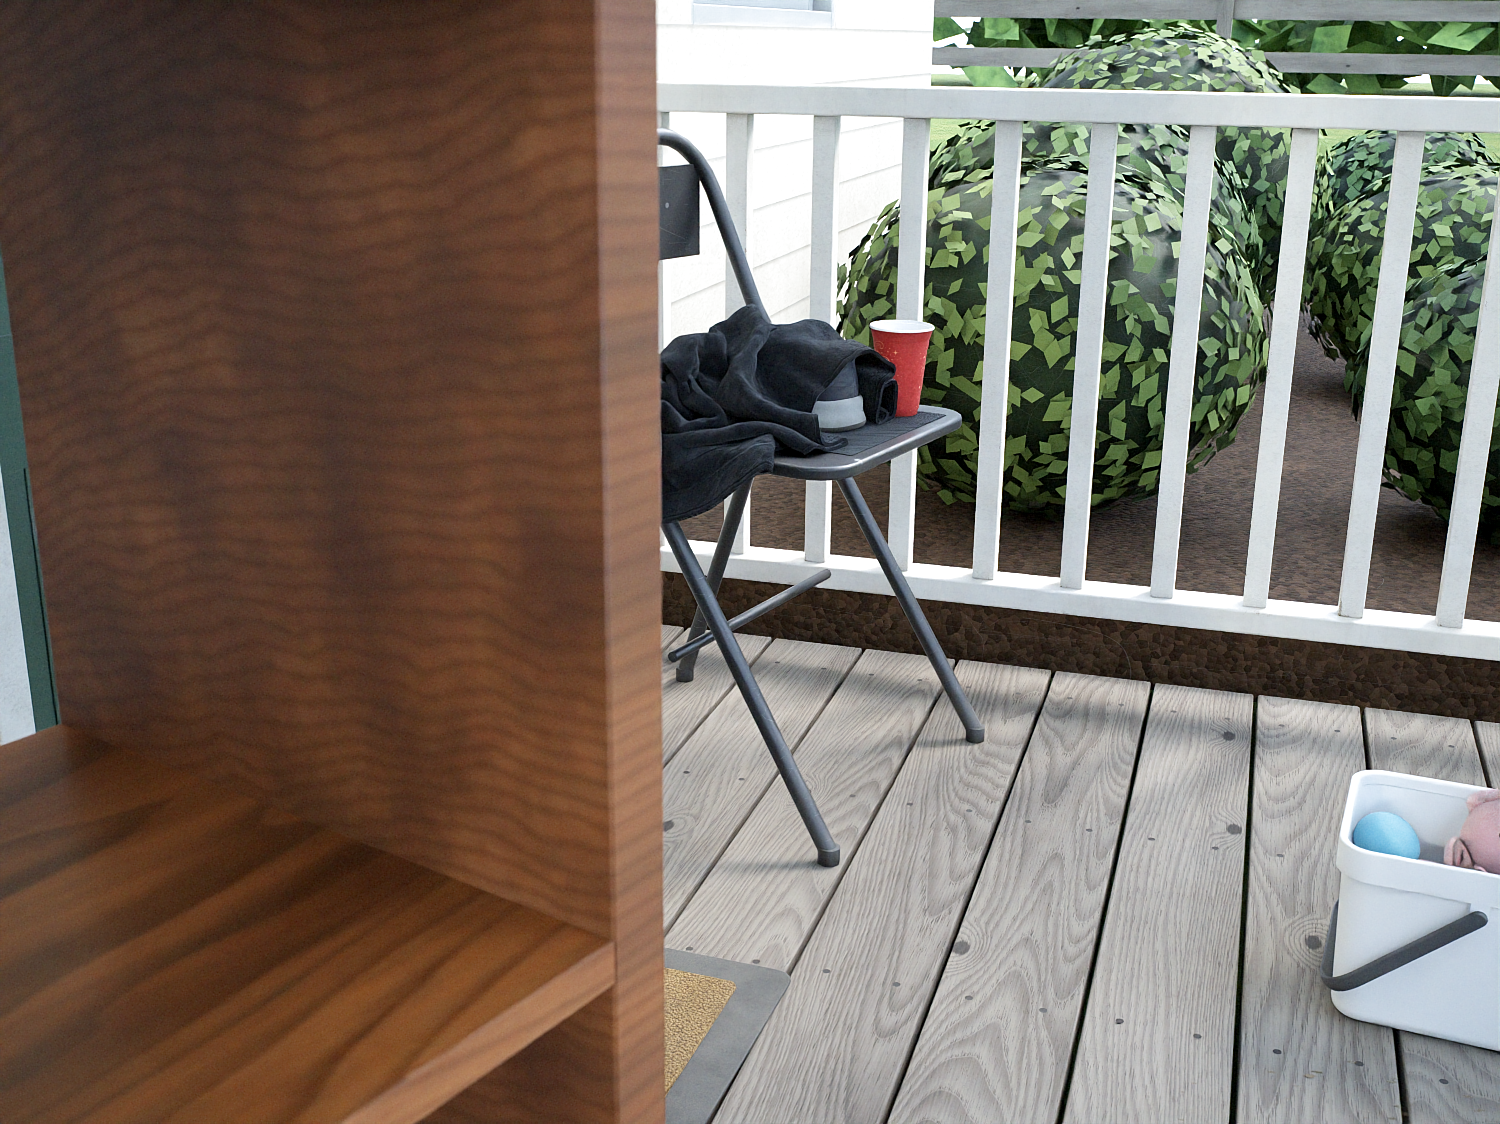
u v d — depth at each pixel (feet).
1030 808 6.669
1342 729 7.471
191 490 2.170
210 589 2.200
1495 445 8.524
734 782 6.873
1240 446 11.429
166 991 1.808
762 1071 4.956
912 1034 5.155
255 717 2.213
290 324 1.978
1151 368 8.518
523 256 1.741
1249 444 11.488
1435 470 8.974
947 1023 5.209
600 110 1.640
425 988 1.820
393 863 2.093
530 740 1.918
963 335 8.626
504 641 1.902
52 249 2.214
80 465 2.302
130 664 2.352
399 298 1.862
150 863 2.085
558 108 1.666
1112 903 5.948
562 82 1.655
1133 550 9.078
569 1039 2.009
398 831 2.099
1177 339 7.264
